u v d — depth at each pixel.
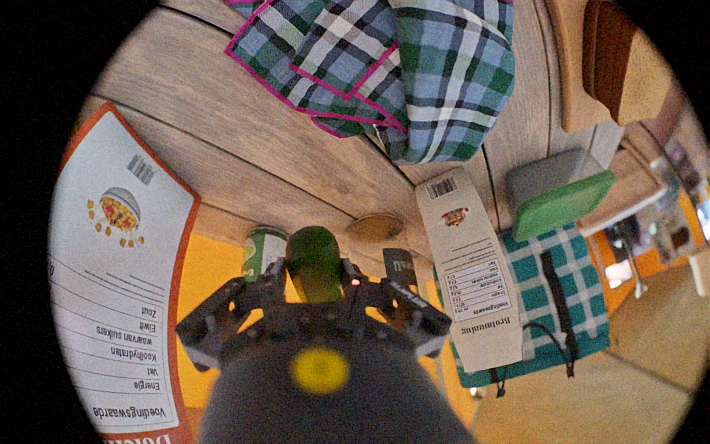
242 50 0.052
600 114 0.088
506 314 0.146
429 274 0.656
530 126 0.148
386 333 0.079
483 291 0.162
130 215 0.060
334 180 0.203
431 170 0.212
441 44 0.062
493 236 0.169
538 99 0.113
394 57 0.078
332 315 0.083
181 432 0.050
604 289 2.947
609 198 0.607
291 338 0.060
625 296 2.423
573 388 1.170
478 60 0.071
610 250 2.979
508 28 0.051
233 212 0.205
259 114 0.108
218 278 0.270
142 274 0.073
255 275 0.218
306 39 0.059
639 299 1.712
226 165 0.139
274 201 0.211
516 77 0.097
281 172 0.173
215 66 0.052
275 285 0.089
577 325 0.243
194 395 0.147
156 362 0.065
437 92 0.093
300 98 0.098
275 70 0.075
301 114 0.121
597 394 0.819
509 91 0.094
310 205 0.234
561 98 0.103
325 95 0.096
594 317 0.226
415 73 0.081
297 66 0.073
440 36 0.057
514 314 0.143
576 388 1.141
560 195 0.164
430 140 0.132
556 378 1.598
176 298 0.112
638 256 2.133
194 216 0.148
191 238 0.236
